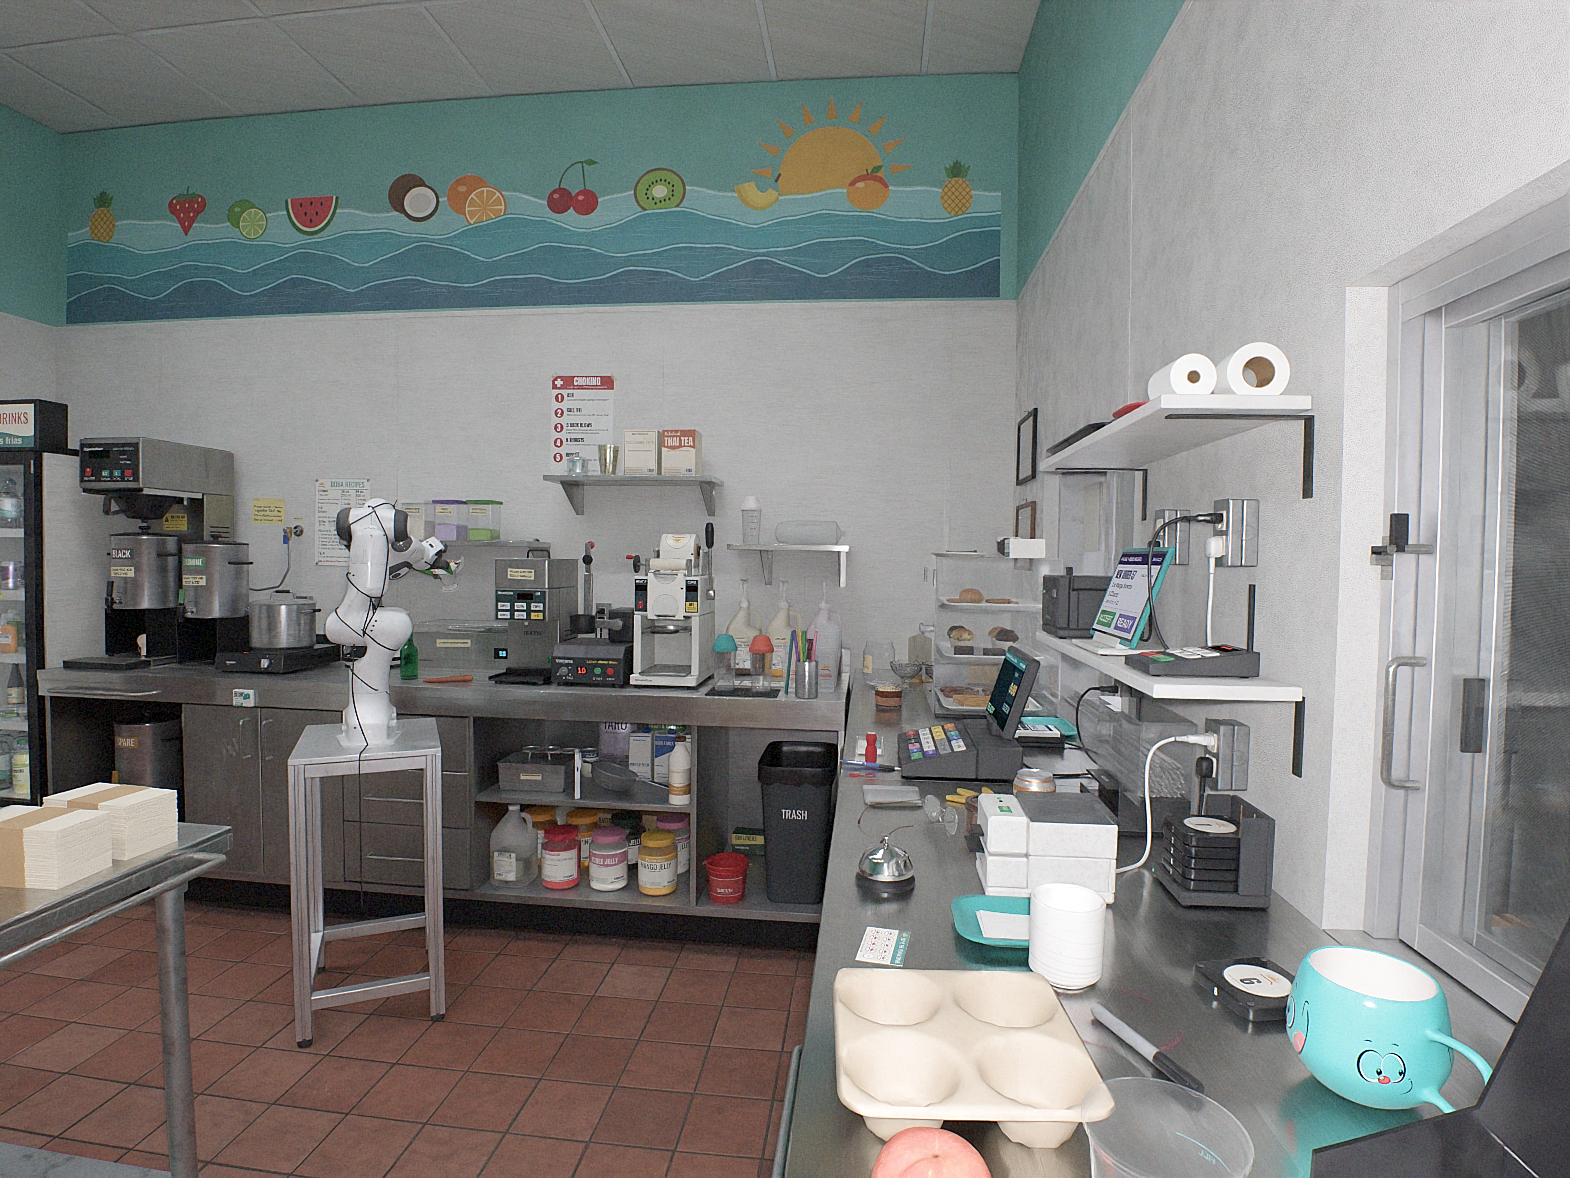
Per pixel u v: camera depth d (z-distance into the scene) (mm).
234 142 3589
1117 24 1892
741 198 3359
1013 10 2850
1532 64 669
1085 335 2193
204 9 2834
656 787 3024
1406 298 922
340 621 2346
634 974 2603
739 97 3348
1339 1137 618
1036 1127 603
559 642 3049
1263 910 1044
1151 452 1433
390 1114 1901
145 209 3645
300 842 2131
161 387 3659
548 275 3454
